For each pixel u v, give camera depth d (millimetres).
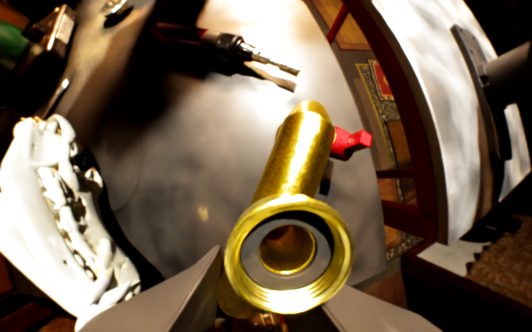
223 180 120
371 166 123
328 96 126
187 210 117
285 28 131
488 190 99
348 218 120
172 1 133
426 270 726
